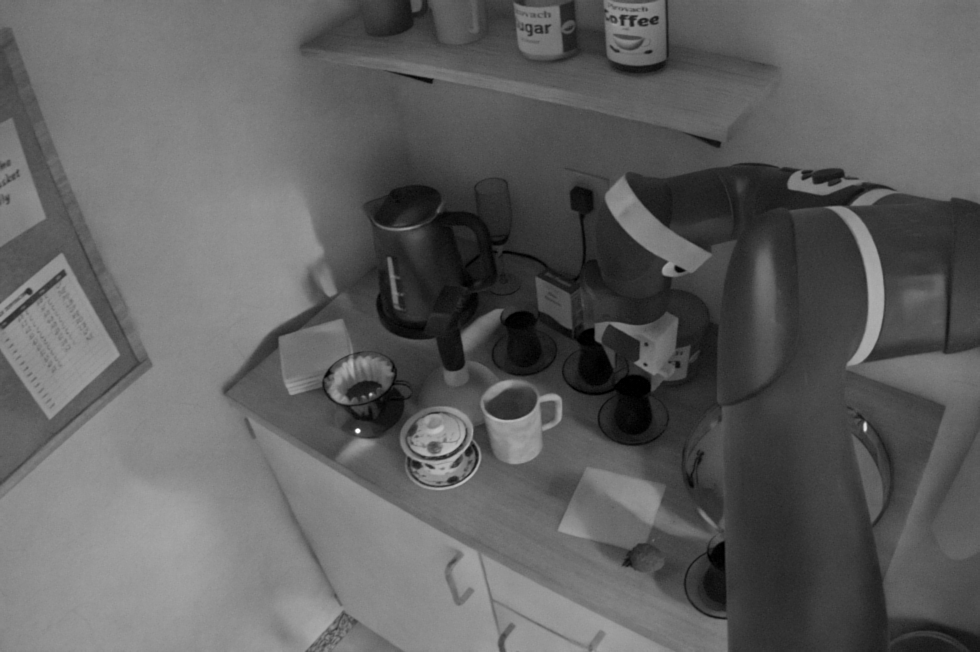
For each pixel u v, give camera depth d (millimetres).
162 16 1022
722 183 854
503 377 1296
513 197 1460
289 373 1305
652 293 913
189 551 1387
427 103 1443
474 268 1522
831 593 410
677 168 1207
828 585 411
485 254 1321
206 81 1127
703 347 1298
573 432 1193
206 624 1475
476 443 1197
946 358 1093
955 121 886
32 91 867
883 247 452
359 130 1438
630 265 867
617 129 1230
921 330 462
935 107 893
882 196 597
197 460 1347
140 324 1166
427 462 1091
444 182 1547
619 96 958
